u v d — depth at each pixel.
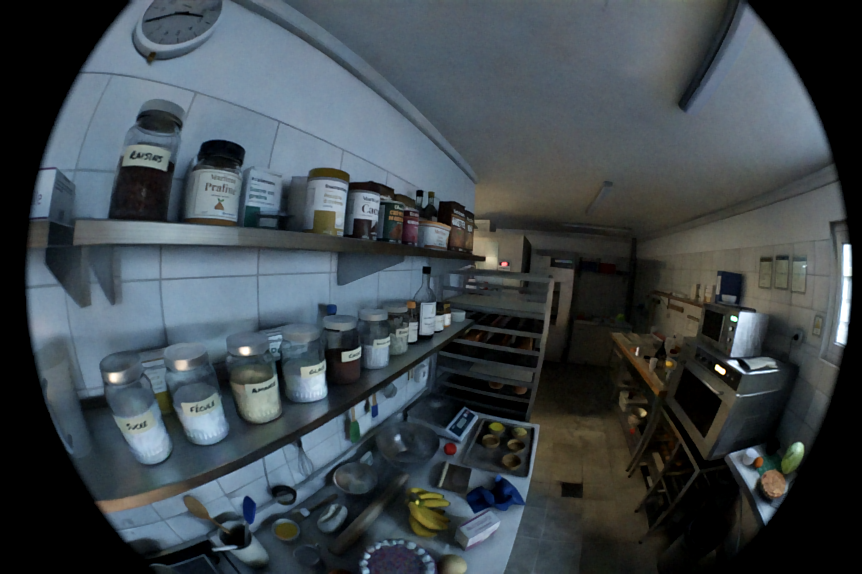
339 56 0.557
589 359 3.924
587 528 0.905
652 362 1.641
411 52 0.657
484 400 1.417
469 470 0.838
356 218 0.502
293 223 0.491
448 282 1.631
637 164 1.208
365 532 0.485
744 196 0.863
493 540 0.477
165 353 0.203
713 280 1.481
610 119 0.858
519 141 1.313
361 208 0.503
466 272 1.342
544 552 0.798
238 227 0.226
